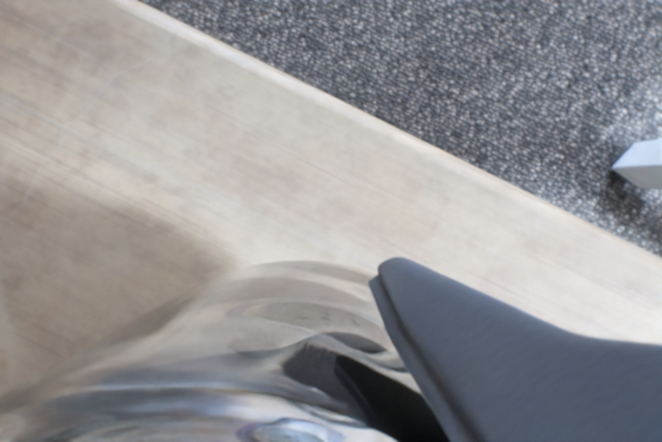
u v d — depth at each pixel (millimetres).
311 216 141
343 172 140
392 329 54
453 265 140
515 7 843
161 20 141
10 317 144
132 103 142
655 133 842
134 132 142
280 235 141
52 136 143
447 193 140
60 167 143
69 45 142
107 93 142
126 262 143
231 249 142
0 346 145
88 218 143
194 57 141
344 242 141
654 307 139
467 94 850
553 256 139
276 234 141
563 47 843
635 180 801
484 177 140
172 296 143
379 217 140
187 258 142
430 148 140
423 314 51
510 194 139
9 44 142
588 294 139
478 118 850
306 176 141
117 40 141
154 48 141
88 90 142
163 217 142
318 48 855
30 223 144
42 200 143
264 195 141
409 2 848
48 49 142
